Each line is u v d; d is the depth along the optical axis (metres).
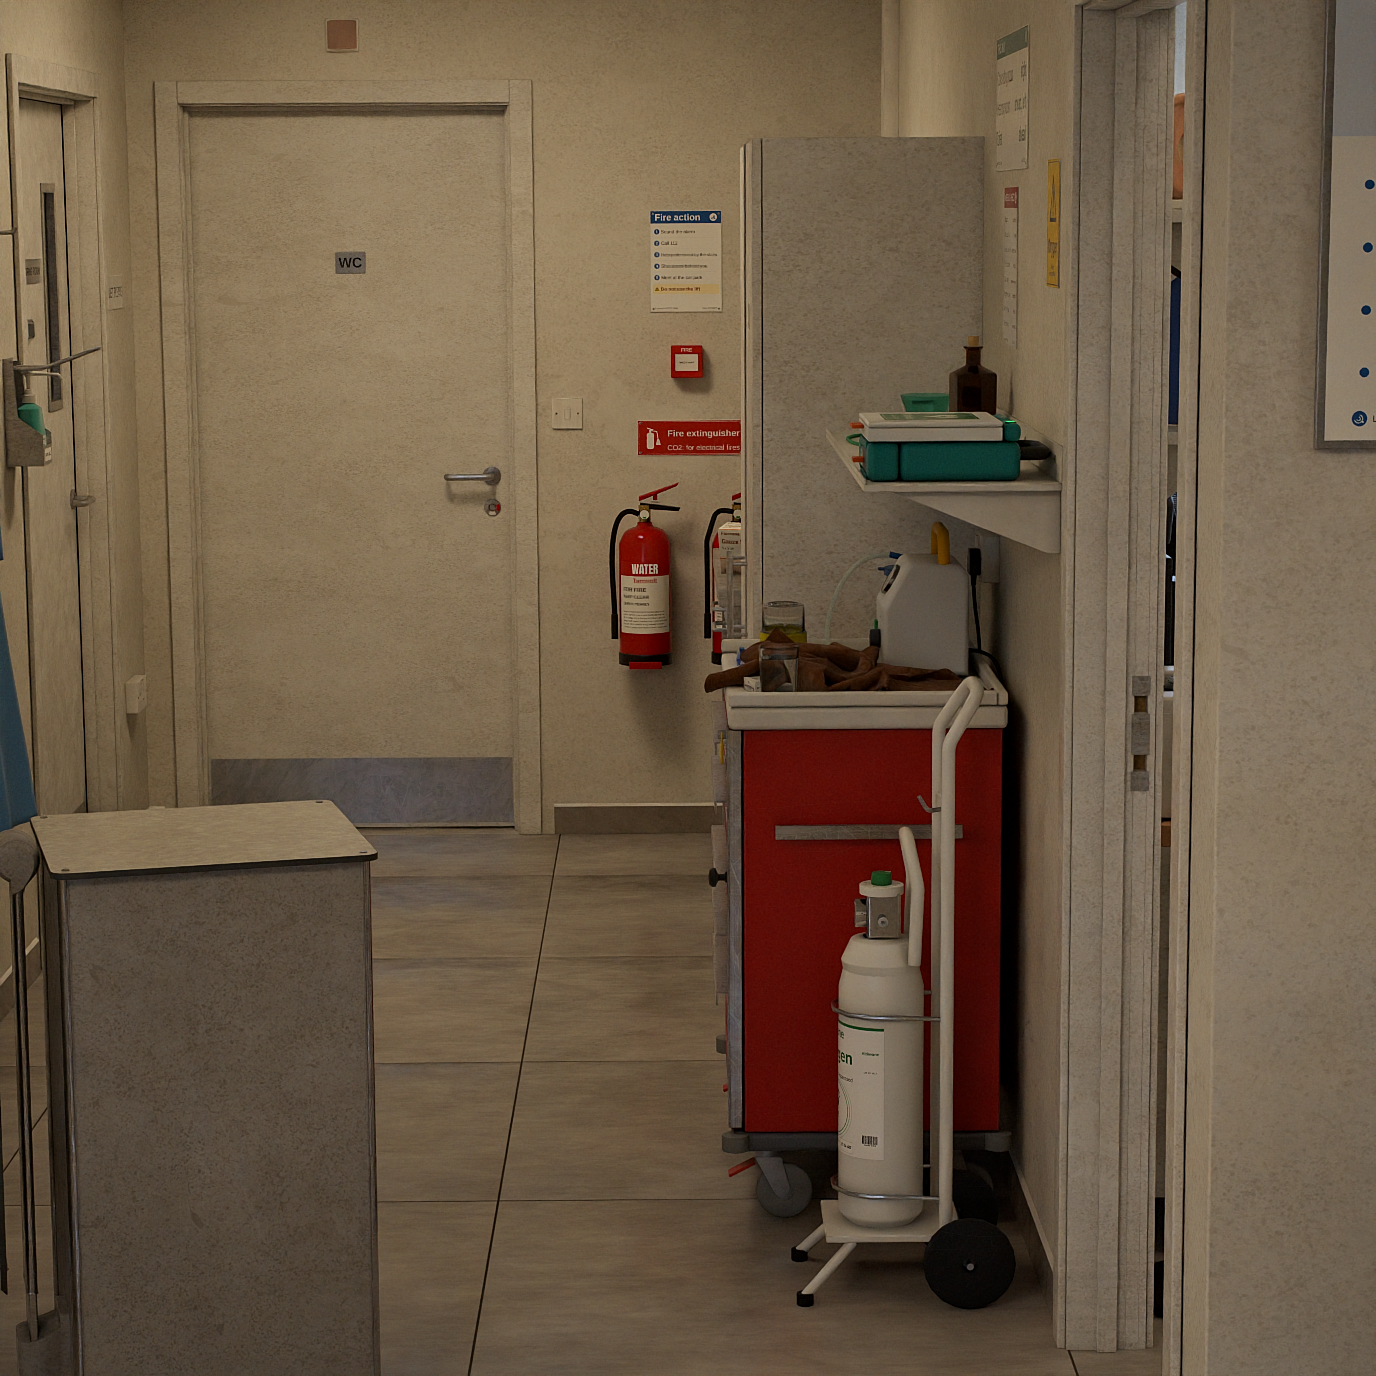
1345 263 3.447
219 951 4.388
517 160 8.696
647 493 8.746
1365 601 3.516
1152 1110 4.871
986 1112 5.488
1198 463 3.646
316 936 4.423
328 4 8.644
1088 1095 4.860
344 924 4.431
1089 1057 4.851
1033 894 5.330
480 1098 6.327
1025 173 5.381
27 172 7.725
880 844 5.415
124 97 8.662
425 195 8.801
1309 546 3.506
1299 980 3.581
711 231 8.741
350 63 8.668
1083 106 4.633
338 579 8.962
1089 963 4.828
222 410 8.887
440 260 8.828
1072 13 4.634
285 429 8.896
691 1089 6.382
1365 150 3.429
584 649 8.919
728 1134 5.495
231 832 4.571
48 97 7.827
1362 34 3.410
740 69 8.679
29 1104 4.501
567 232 8.742
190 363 8.825
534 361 8.780
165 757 8.956
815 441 6.155
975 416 5.019
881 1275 5.268
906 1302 5.138
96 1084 4.369
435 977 7.324
